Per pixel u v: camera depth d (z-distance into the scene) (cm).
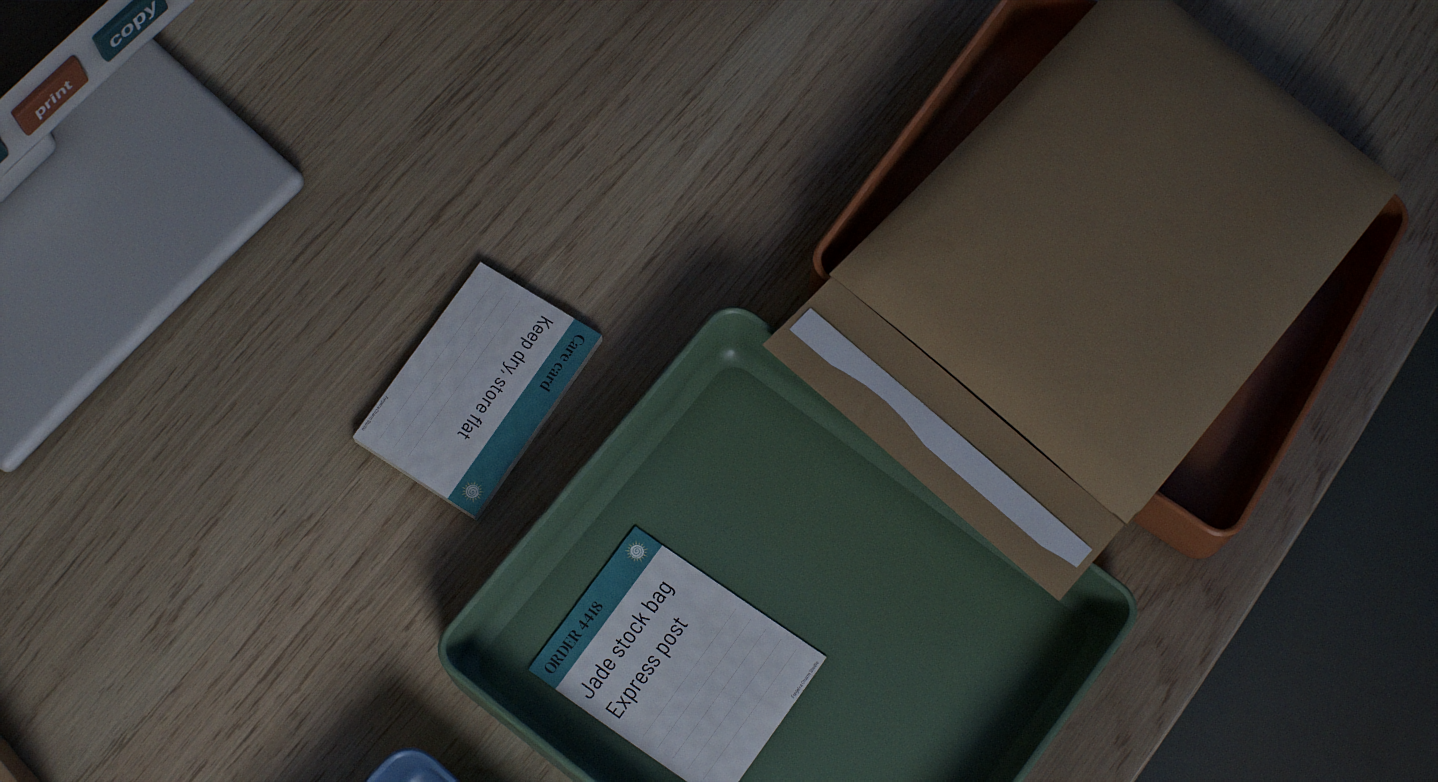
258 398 71.0
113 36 66.2
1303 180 68.2
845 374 66.5
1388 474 164.3
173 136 73.7
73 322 70.6
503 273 73.0
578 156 74.9
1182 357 65.4
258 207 72.5
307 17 77.4
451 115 75.6
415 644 67.5
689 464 69.8
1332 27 77.8
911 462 65.1
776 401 70.7
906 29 77.3
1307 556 161.4
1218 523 68.8
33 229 72.1
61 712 66.2
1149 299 66.2
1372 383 71.5
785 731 66.1
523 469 70.0
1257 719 155.9
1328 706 156.2
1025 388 65.5
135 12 66.3
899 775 65.5
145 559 68.5
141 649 67.2
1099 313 66.0
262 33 77.1
